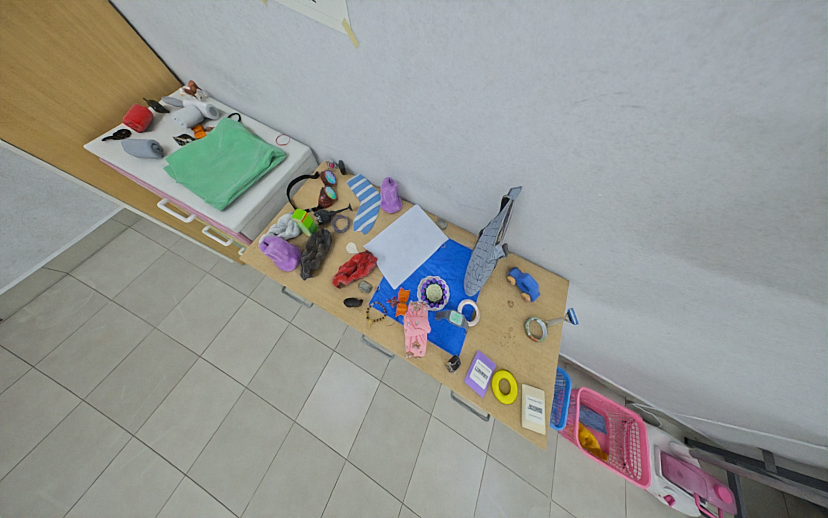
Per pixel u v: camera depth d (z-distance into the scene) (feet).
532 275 2.578
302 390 4.474
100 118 2.979
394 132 2.170
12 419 4.245
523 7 1.145
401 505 3.886
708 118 1.157
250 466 4.022
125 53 2.975
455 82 1.553
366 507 3.861
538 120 1.488
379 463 4.082
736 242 1.533
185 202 2.616
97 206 5.256
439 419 4.371
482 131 1.728
